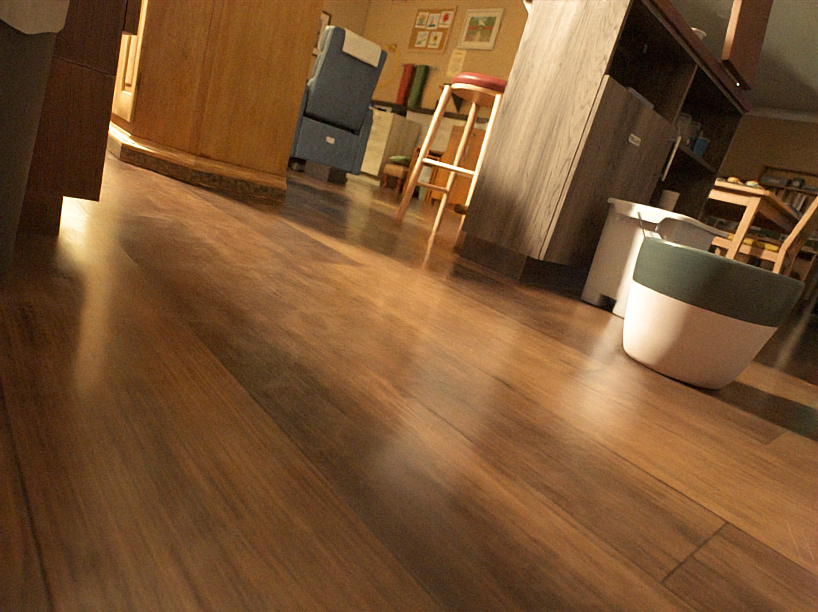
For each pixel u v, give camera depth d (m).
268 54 1.682
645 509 0.484
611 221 1.643
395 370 0.636
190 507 0.319
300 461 0.399
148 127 1.683
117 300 0.593
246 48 1.637
